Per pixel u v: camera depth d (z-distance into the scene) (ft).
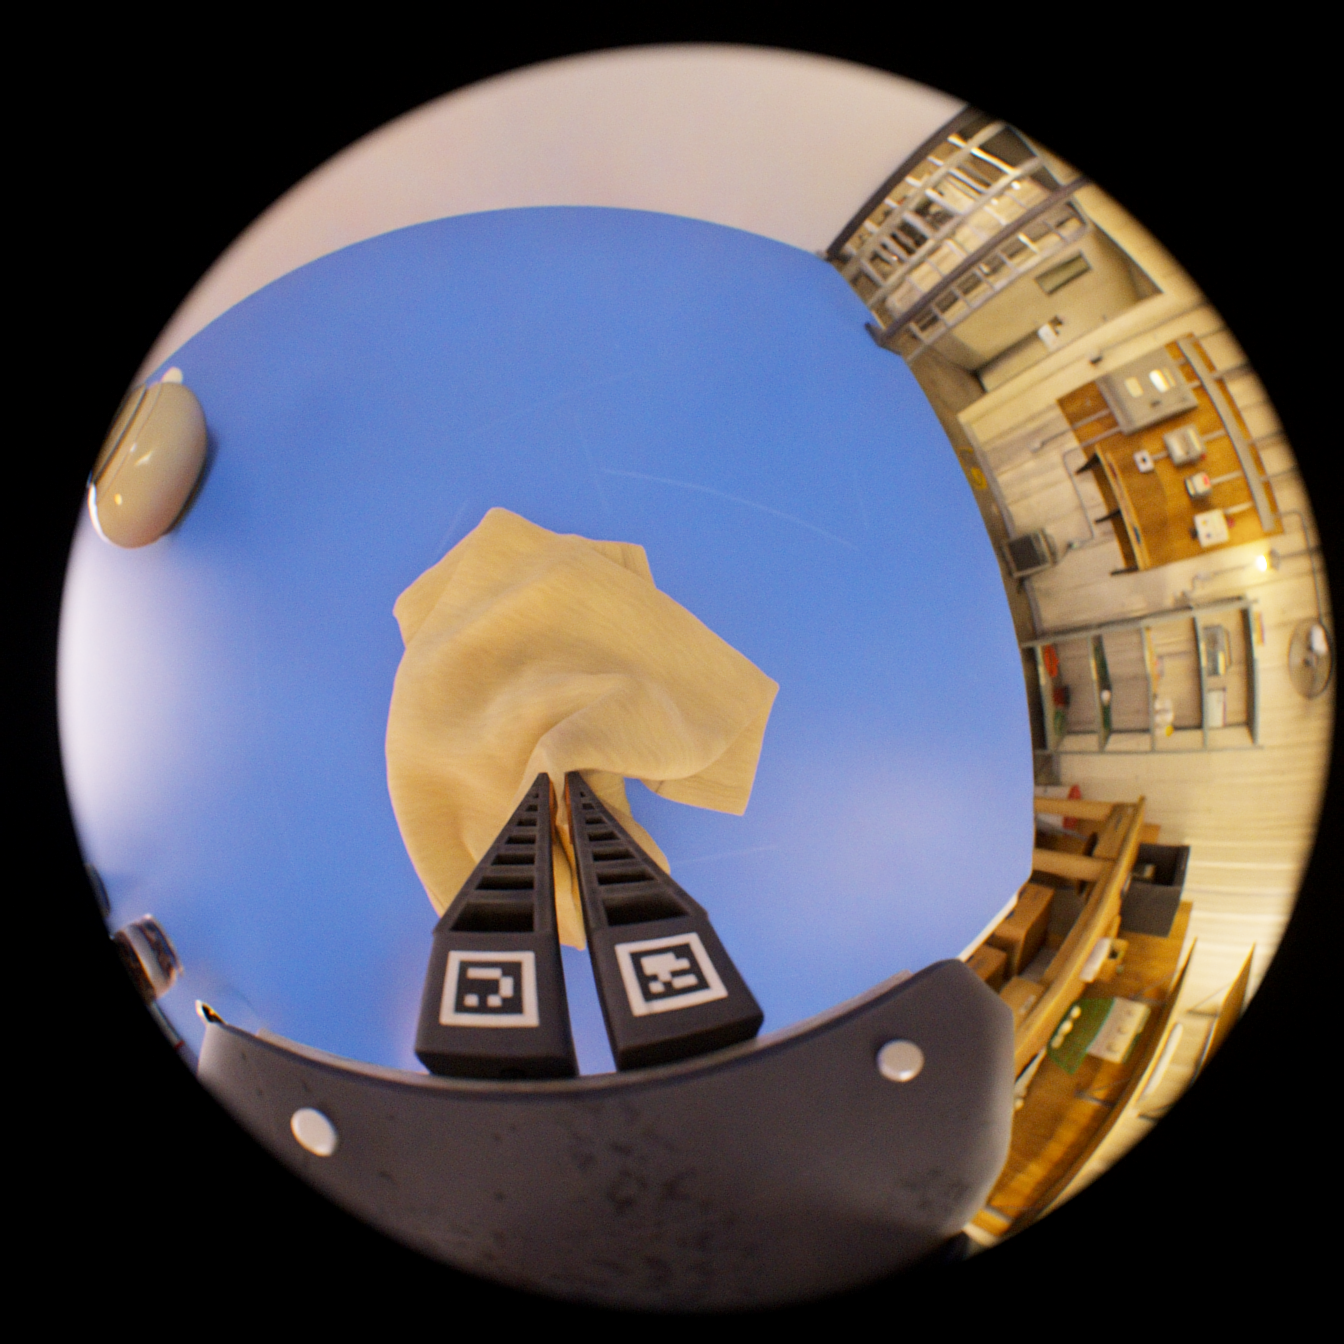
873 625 1.124
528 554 0.722
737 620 0.963
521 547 0.716
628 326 0.947
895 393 1.393
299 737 0.578
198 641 0.442
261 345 0.415
